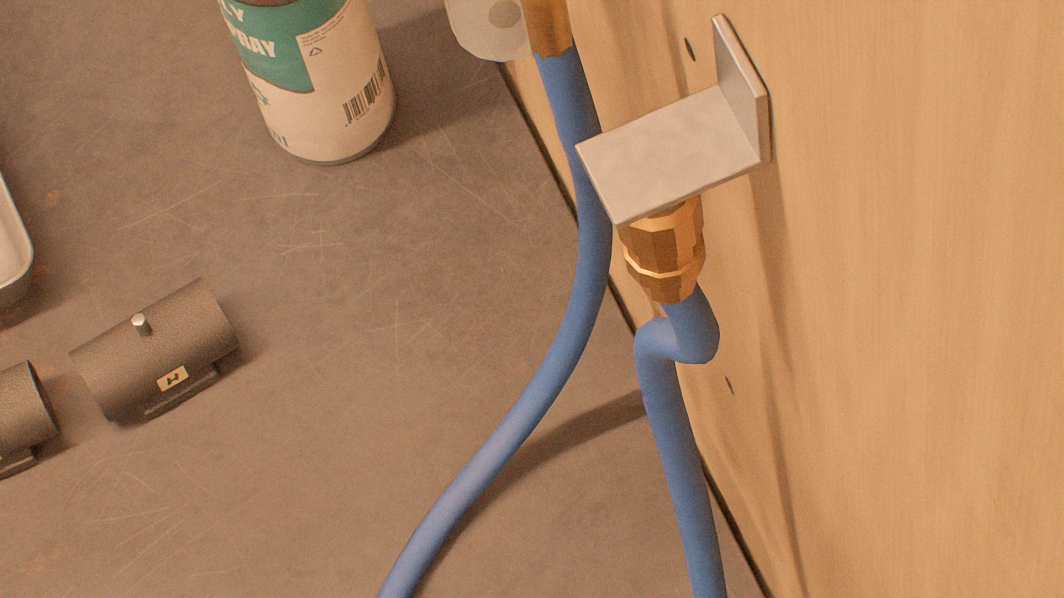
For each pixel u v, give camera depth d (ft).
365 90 4.293
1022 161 1.831
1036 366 2.020
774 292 2.950
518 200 4.353
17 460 4.220
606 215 3.586
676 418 3.205
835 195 2.443
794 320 2.904
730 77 2.592
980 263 2.051
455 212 4.357
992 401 2.199
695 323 2.894
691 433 3.269
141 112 4.506
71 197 4.449
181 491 4.195
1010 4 1.713
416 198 4.376
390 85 4.410
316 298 4.316
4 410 4.154
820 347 2.825
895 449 2.669
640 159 2.642
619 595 4.040
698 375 3.811
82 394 4.288
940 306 2.233
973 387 2.242
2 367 4.325
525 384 4.209
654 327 3.002
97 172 4.464
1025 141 1.805
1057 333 1.927
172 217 4.411
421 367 4.242
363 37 4.205
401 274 4.318
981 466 2.336
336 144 4.365
